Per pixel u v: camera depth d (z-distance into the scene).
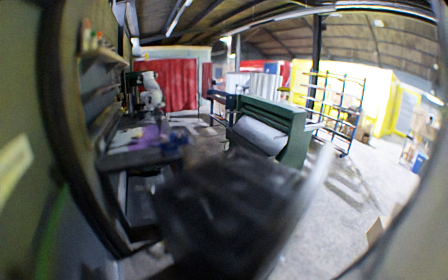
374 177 2.256
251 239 0.563
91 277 0.545
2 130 0.190
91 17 0.731
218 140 3.683
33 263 0.179
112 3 1.526
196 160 2.860
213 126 4.559
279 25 10.479
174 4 3.050
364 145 3.717
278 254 0.248
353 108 3.992
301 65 7.841
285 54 14.930
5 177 0.189
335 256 1.112
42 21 0.276
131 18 3.106
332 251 1.176
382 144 3.868
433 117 1.447
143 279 0.969
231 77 4.803
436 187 0.119
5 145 0.208
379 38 4.850
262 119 2.344
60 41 0.428
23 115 0.329
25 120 0.346
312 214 1.699
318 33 3.421
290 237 0.281
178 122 4.839
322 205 1.818
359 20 4.887
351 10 2.156
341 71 5.471
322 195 1.997
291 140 1.893
